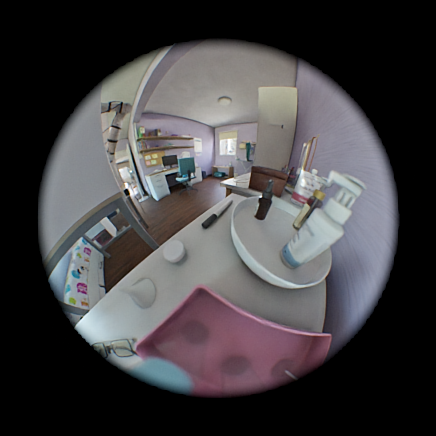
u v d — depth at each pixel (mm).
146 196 2173
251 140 2281
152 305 58
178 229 1110
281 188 252
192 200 1798
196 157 2802
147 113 696
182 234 164
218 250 137
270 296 73
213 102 902
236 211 187
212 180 3215
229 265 116
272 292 77
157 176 1578
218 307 68
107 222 762
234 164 3332
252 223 172
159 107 684
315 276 63
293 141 650
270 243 130
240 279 98
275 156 925
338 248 67
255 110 1054
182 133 1813
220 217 208
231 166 3474
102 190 124
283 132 622
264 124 690
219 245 145
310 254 58
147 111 639
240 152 2837
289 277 79
